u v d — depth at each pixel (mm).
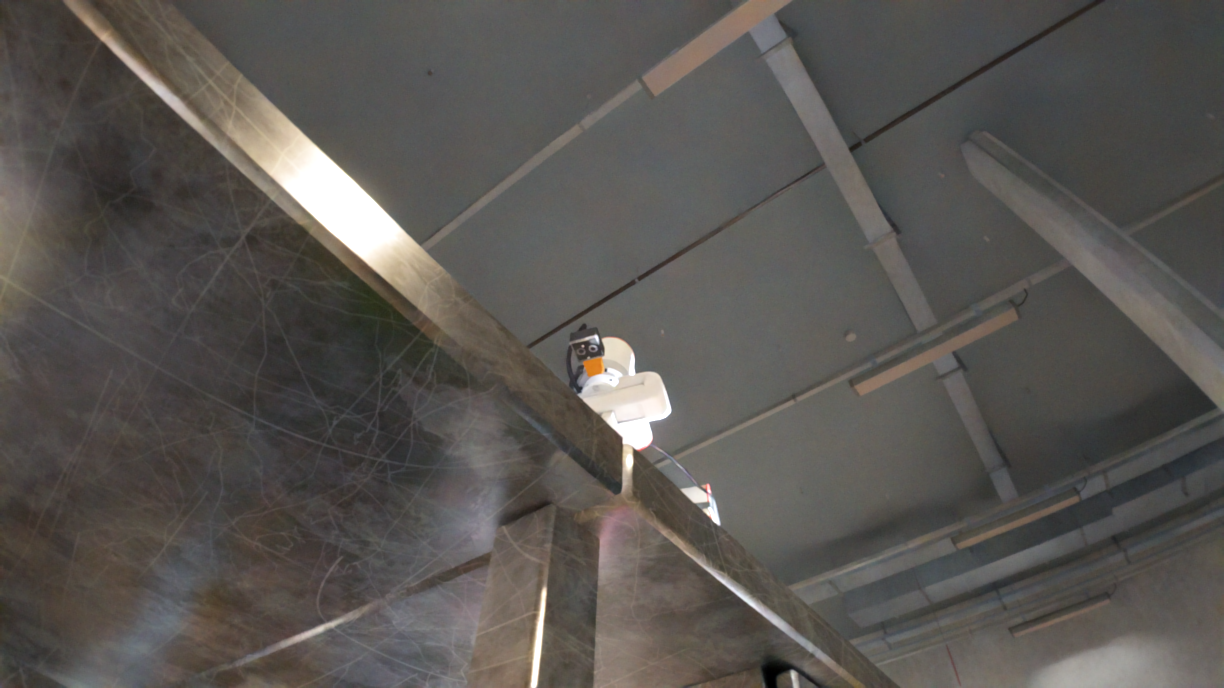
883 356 5440
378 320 221
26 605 388
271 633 383
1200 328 2781
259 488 284
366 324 222
